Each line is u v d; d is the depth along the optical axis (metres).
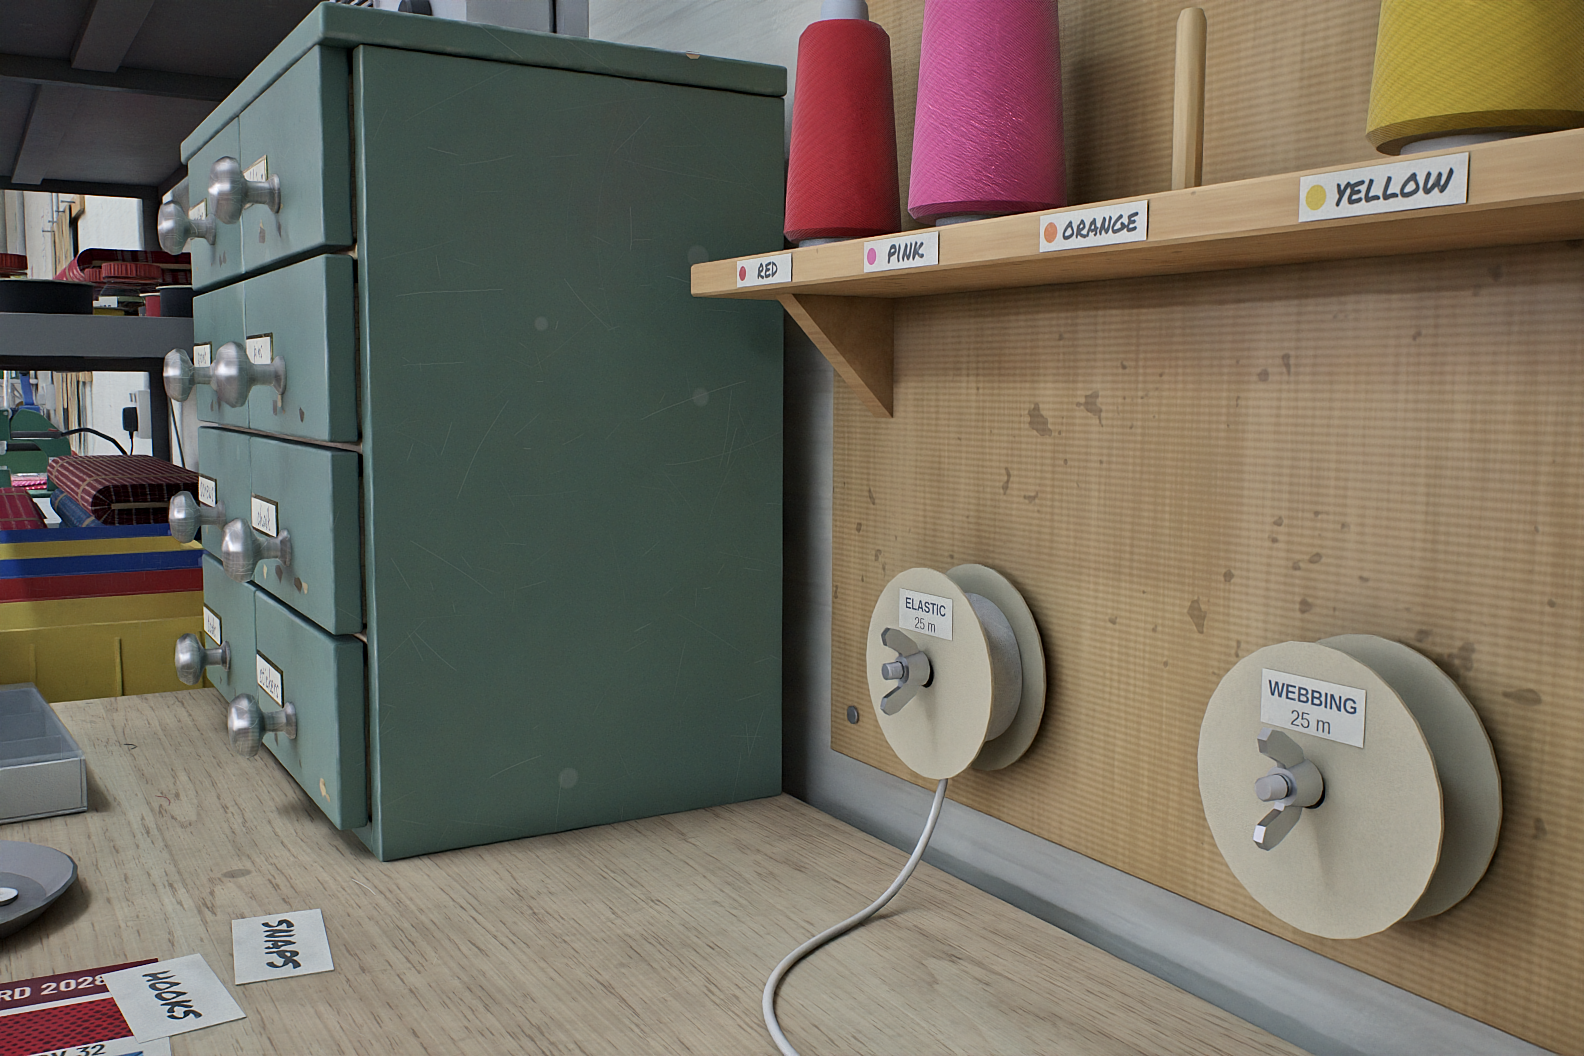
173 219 0.885
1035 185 0.540
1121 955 0.607
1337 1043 0.512
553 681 0.717
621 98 0.708
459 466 0.682
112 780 0.816
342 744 0.678
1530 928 0.431
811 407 0.804
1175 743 0.554
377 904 0.625
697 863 0.681
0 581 1.325
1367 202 0.367
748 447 0.763
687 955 0.572
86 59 1.707
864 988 0.541
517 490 0.698
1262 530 0.513
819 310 0.683
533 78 0.684
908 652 0.625
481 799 0.702
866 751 0.746
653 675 0.746
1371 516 0.473
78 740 0.906
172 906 0.621
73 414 5.249
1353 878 0.441
